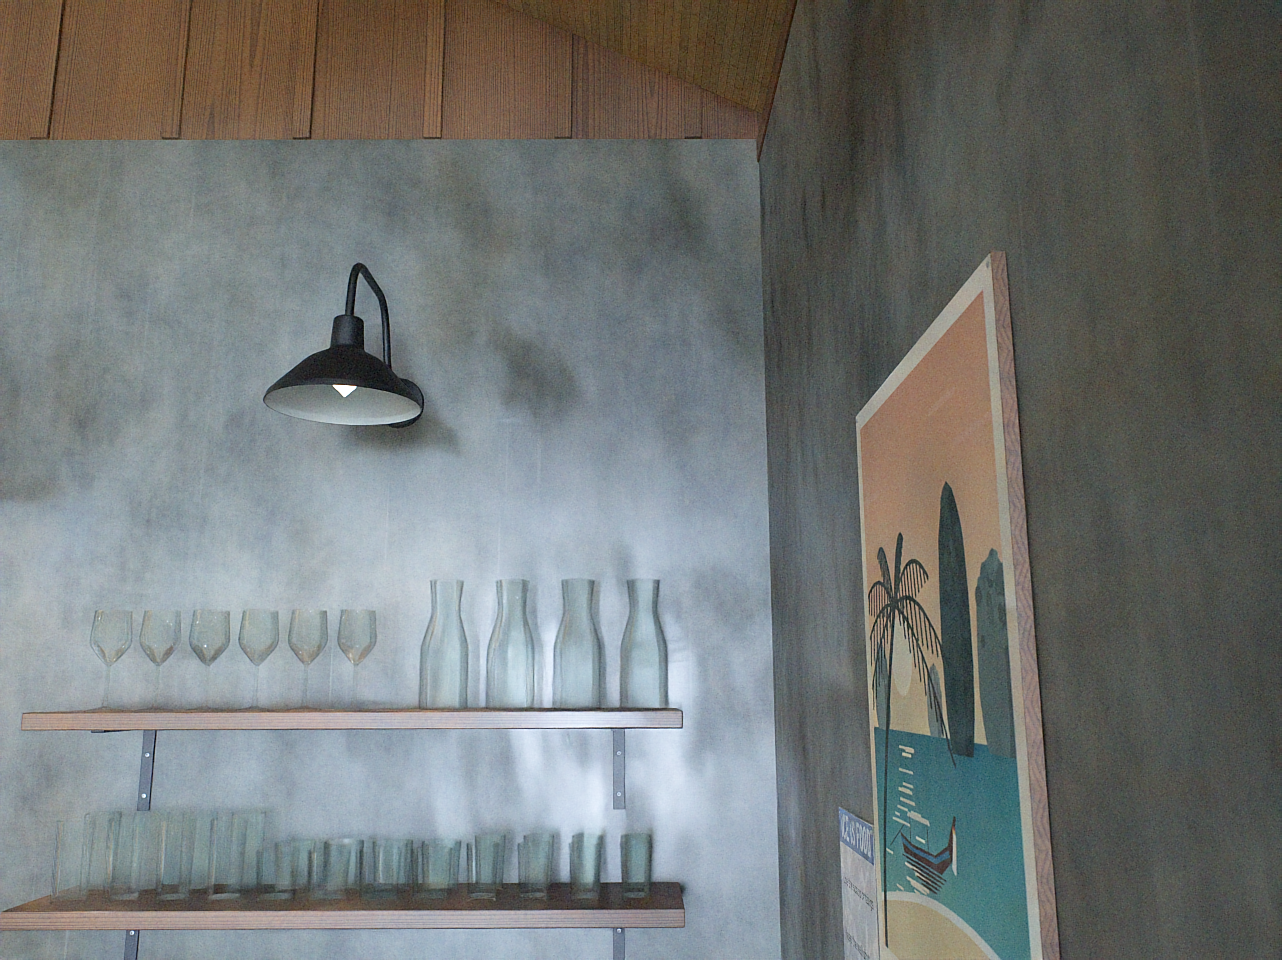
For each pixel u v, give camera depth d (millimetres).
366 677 2161
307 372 1735
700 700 2154
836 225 1478
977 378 834
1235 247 498
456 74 2432
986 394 812
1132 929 603
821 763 1607
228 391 2280
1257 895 482
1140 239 592
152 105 2414
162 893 1981
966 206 901
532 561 2210
